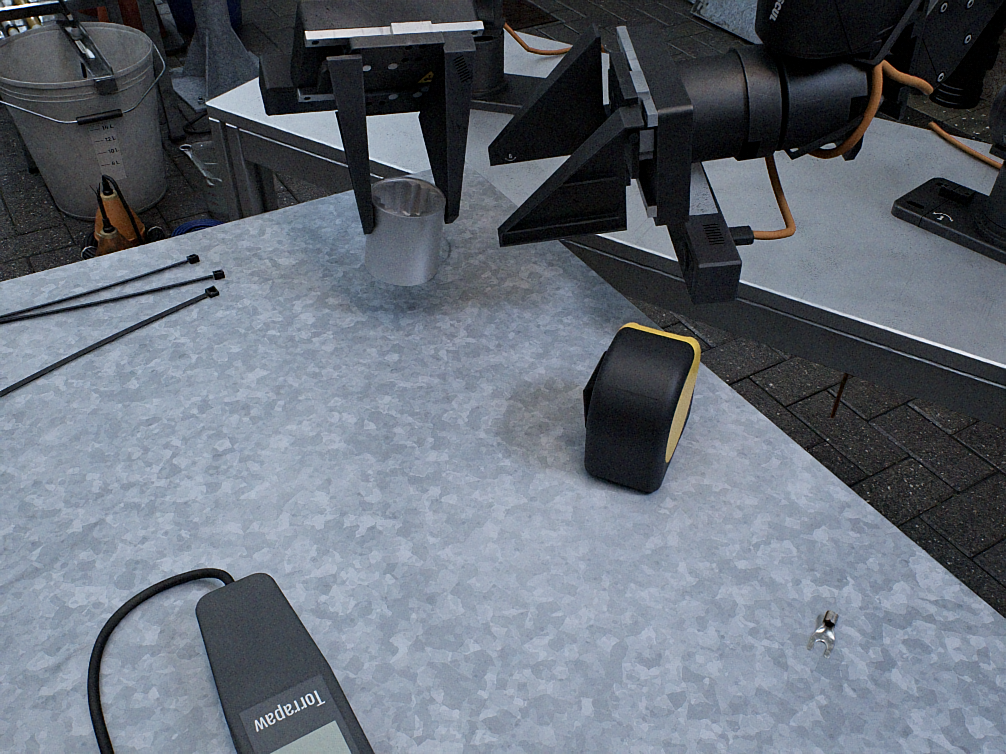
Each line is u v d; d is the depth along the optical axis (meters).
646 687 0.409
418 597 0.443
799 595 0.446
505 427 0.531
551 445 0.520
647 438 0.461
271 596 0.411
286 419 0.534
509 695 0.405
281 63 0.594
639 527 0.476
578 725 0.395
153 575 0.451
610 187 0.511
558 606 0.440
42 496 0.489
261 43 3.026
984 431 1.697
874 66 0.496
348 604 0.439
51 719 0.396
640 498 0.491
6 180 2.336
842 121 0.511
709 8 3.187
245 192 1.025
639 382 0.459
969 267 0.761
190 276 0.640
